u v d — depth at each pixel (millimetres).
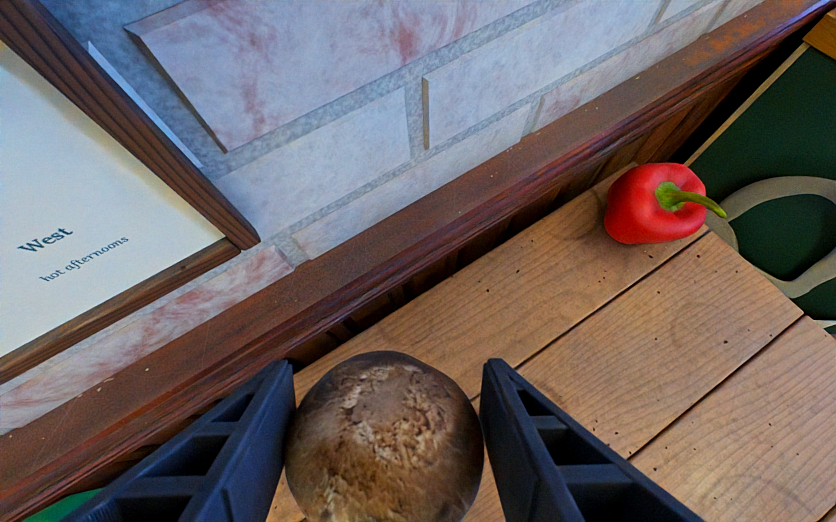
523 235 384
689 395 318
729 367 325
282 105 157
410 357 99
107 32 109
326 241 262
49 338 173
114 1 104
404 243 277
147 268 178
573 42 237
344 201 240
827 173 451
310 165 194
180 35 117
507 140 292
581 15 221
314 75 154
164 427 311
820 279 516
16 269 142
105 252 158
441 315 355
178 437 66
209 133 151
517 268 370
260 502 72
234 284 240
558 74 257
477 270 371
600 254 372
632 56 298
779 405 311
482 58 203
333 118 181
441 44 179
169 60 121
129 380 244
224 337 253
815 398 312
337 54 153
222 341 252
